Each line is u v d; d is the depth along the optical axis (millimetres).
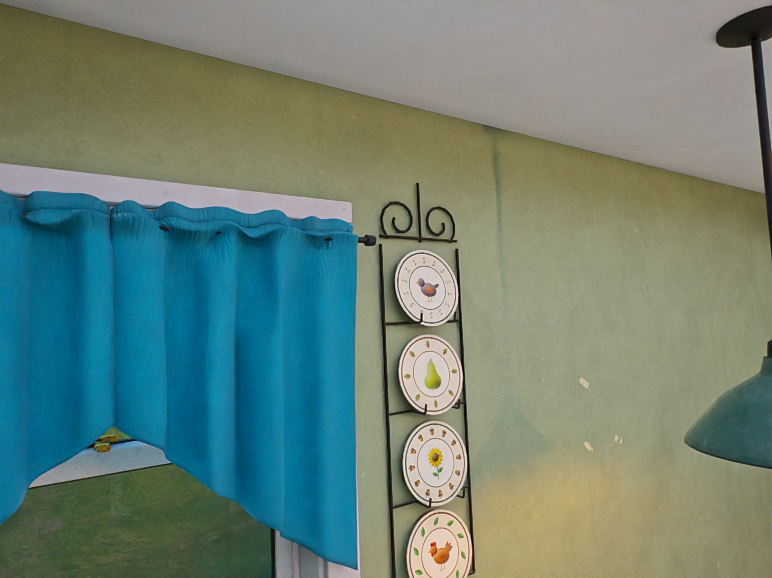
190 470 842
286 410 971
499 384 1348
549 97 1246
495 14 898
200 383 851
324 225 1035
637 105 1316
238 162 1009
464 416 1262
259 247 964
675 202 1934
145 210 858
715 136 1576
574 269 1564
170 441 860
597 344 1595
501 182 1419
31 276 765
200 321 871
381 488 1124
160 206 865
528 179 1482
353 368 1030
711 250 2058
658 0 879
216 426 835
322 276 1000
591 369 1568
